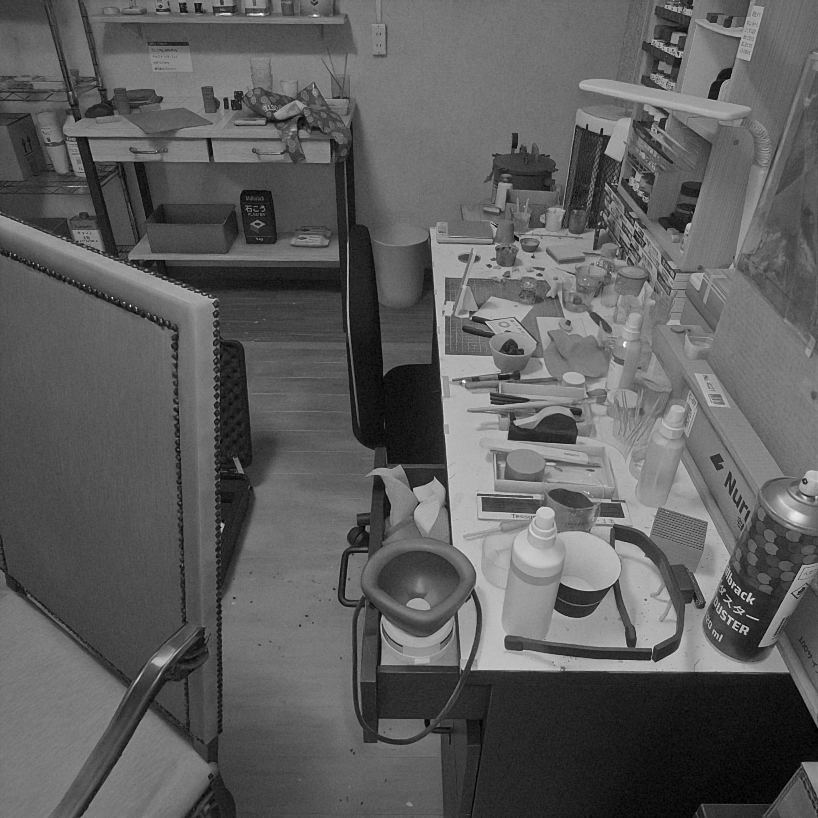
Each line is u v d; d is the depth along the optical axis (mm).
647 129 1274
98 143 2162
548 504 763
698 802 810
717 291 1044
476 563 748
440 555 708
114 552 849
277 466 1940
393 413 1447
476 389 1015
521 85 2495
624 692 668
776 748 733
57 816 700
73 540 906
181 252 2586
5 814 827
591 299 1225
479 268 1394
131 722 738
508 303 1259
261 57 2405
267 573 1620
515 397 972
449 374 1062
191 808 899
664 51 1225
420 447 1347
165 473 734
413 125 2581
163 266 2878
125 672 967
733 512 769
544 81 2486
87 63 2458
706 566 747
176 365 663
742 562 600
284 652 1444
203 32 2397
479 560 751
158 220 2660
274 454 1984
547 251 1450
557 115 2556
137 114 2256
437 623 628
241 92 2433
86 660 1020
